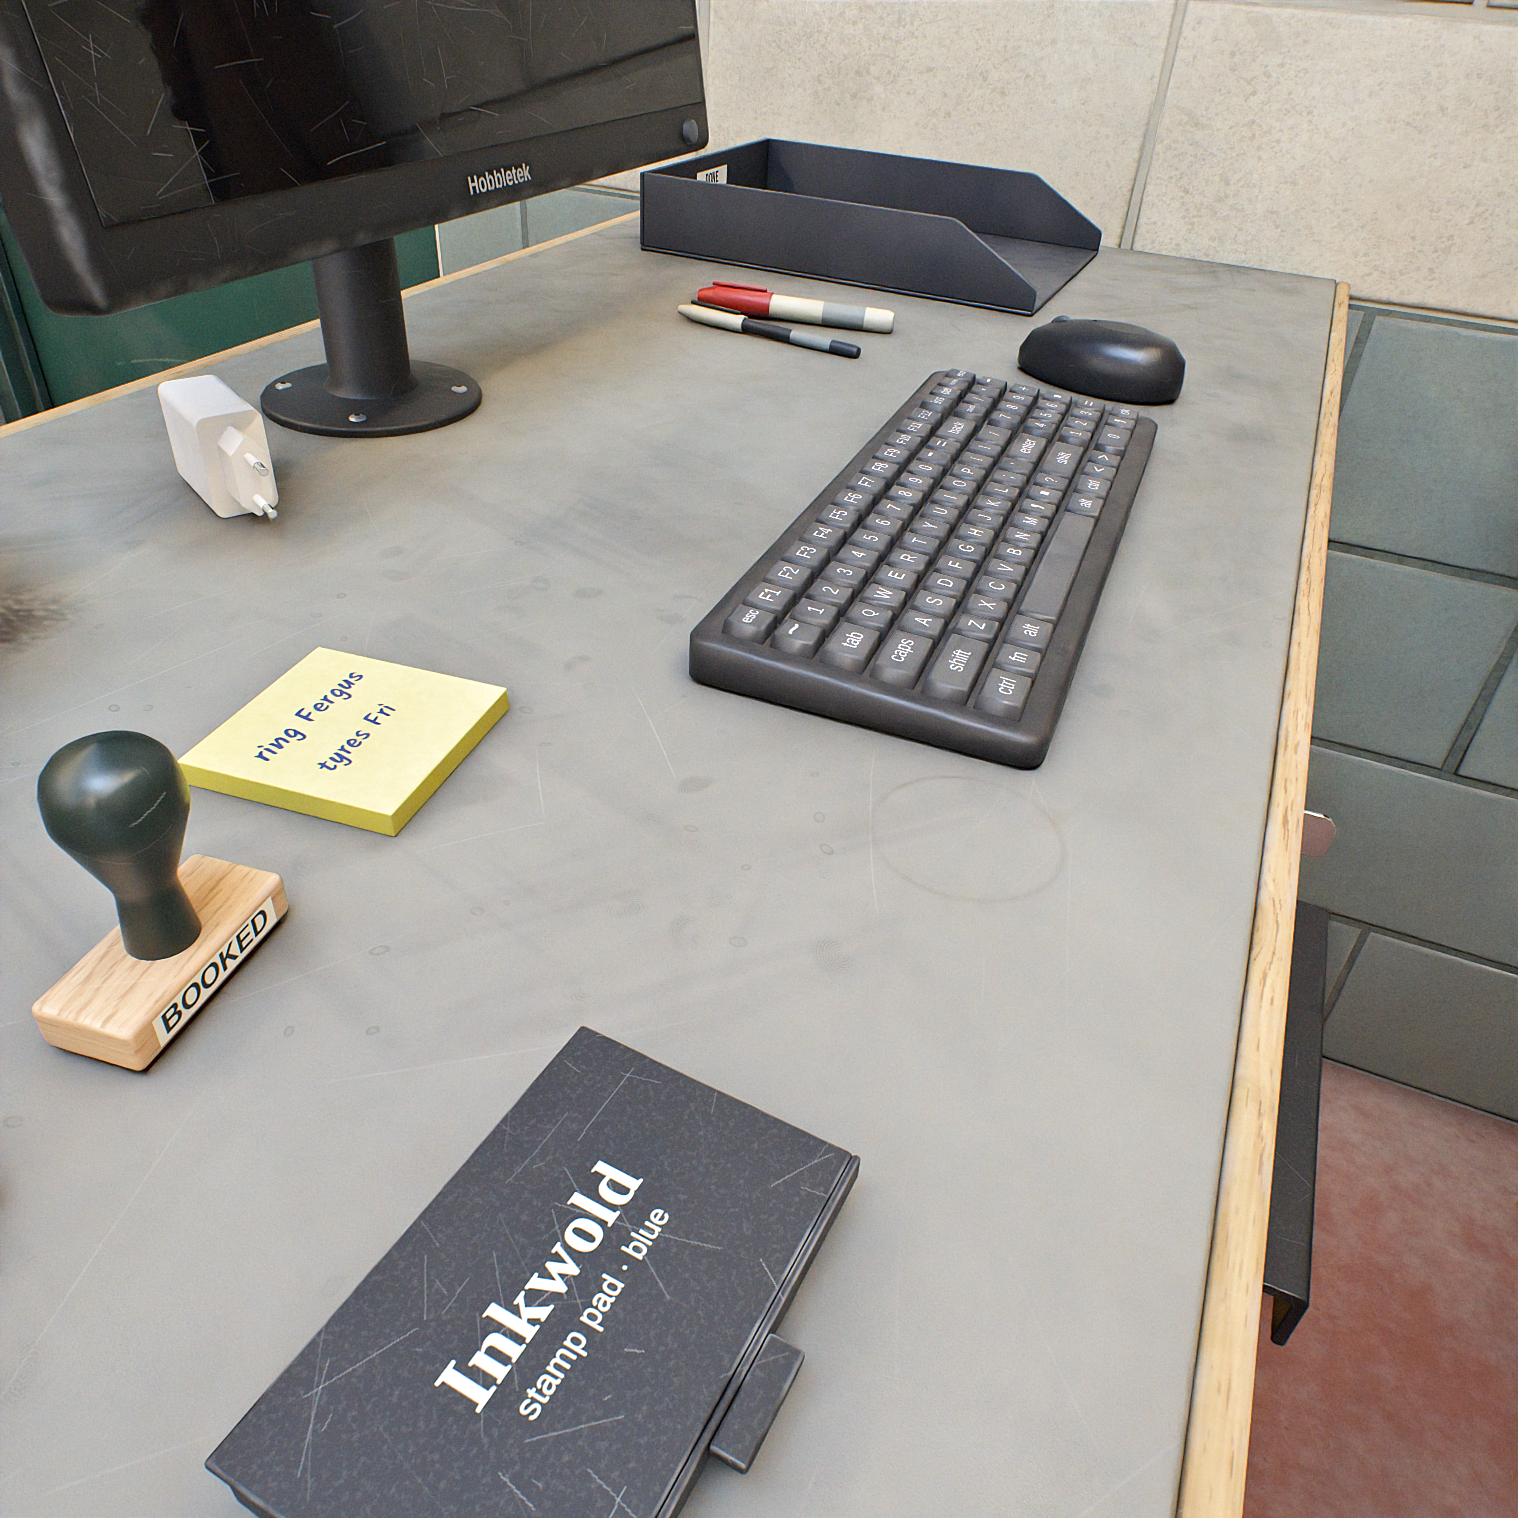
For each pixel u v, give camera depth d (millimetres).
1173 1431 224
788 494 579
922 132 1111
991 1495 213
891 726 408
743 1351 217
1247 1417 228
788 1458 216
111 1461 210
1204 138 1022
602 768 386
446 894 334
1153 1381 231
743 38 1133
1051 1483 215
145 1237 244
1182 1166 273
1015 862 359
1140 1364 234
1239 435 686
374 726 383
